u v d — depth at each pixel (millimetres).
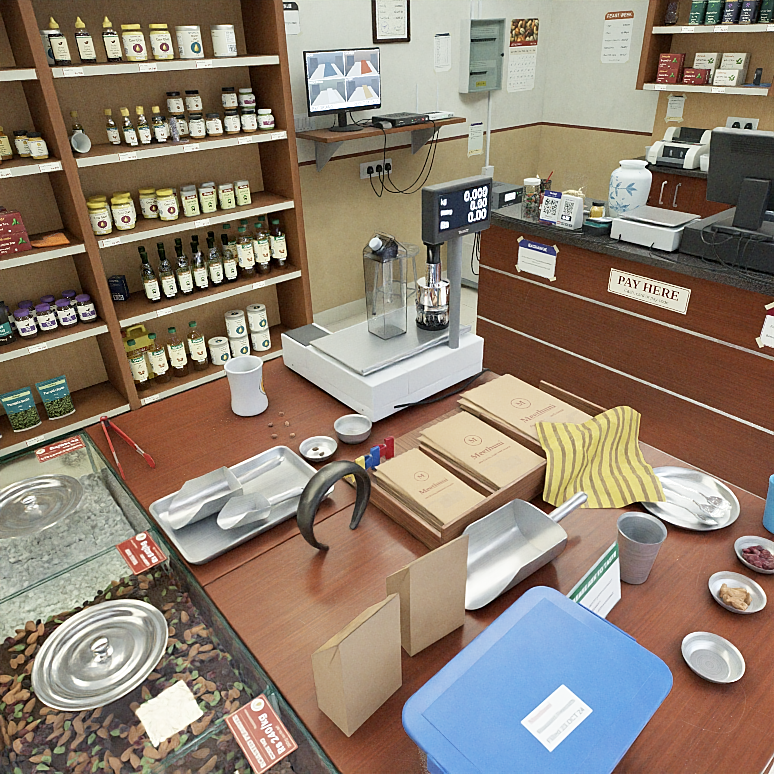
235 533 1123
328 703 804
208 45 2985
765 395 2249
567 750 636
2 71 2264
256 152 3343
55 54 2420
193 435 1404
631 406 2713
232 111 2969
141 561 1070
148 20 2783
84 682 882
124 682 871
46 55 2498
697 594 977
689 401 2488
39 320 2741
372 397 1372
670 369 2506
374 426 1415
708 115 3814
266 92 3097
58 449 1369
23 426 2864
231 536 1116
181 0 2838
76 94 2711
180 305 3051
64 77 2395
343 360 1433
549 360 2986
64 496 1242
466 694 692
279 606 979
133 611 978
